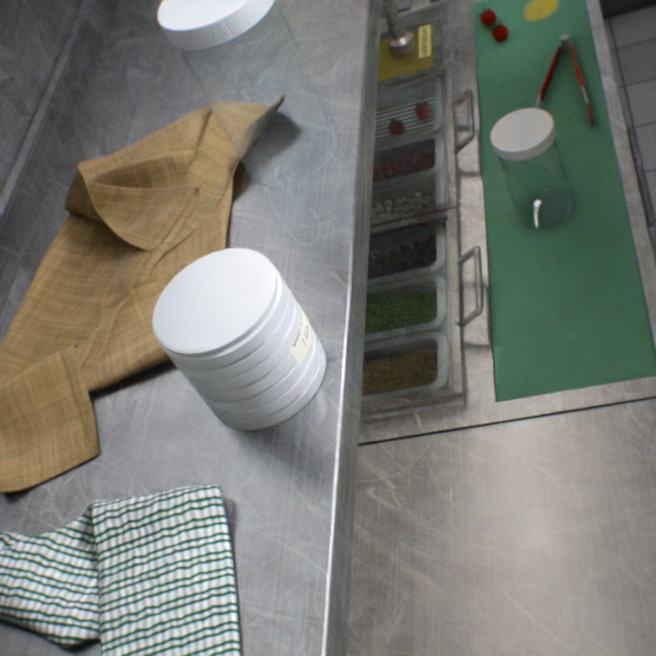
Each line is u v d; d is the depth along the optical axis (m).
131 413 0.699
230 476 0.628
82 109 1.018
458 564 1.142
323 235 0.748
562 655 1.031
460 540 1.161
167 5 0.729
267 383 0.614
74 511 0.658
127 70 1.037
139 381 0.718
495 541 1.144
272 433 0.639
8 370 0.772
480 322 1.368
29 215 0.901
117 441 0.686
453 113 1.655
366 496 1.250
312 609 0.545
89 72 1.057
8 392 0.723
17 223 0.882
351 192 0.769
